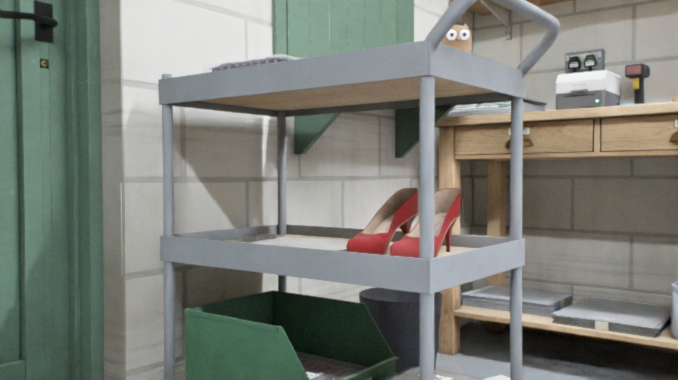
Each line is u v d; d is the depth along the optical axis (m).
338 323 1.624
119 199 1.480
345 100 1.550
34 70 1.465
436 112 2.296
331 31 2.052
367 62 1.118
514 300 1.376
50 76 1.495
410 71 1.066
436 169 2.671
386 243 1.313
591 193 2.626
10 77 1.444
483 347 2.533
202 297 1.666
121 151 1.471
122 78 1.467
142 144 1.514
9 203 1.445
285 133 1.785
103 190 1.517
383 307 1.951
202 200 1.662
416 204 1.417
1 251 1.433
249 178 1.798
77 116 1.517
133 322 1.501
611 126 2.065
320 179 2.054
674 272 2.452
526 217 2.793
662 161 2.466
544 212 2.745
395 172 2.413
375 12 2.252
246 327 1.397
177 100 1.433
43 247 1.487
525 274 2.801
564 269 2.699
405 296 2.194
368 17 2.217
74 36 1.509
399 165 2.436
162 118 1.470
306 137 1.914
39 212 1.478
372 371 1.446
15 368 1.441
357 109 1.642
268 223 1.860
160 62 1.550
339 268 1.166
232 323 1.424
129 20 1.481
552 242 2.726
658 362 2.345
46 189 1.490
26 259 1.456
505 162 2.790
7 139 1.440
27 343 1.461
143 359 1.524
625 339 2.048
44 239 1.488
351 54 1.139
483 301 2.462
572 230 2.677
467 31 1.324
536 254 2.769
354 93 1.417
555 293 2.527
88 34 1.486
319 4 2.002
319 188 2.048
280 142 1.778
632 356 2.419
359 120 2.219
